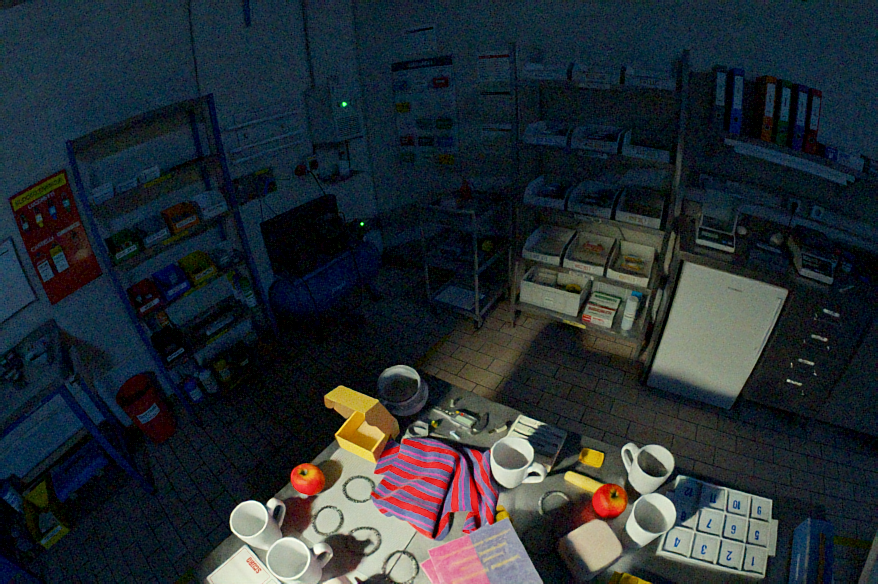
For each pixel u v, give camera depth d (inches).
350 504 26.47
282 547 20.29
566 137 67.43
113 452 46.54
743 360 57.27
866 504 31.92
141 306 56.94
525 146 72.45
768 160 47.63
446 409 35.35
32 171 37.99
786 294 47.11
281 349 90.70
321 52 89.39
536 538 23.14
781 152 44.98
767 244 50.95
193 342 71.16
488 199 94.24
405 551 22.77
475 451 29.95
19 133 32.72
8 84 26.30
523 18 70.09
